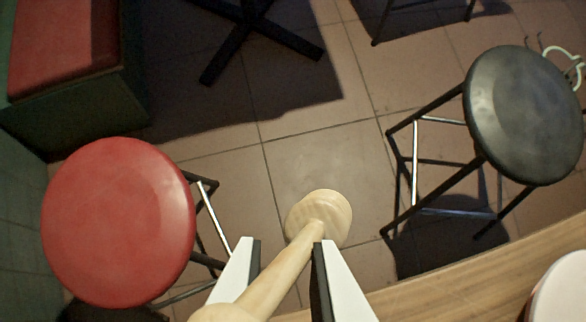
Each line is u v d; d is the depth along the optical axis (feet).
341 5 5.196
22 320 3.139
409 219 4.443
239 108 4.777
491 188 4.542
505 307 1.229
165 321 4.022
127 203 2.225
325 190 0.507
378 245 4.365
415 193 3.696
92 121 4.160
